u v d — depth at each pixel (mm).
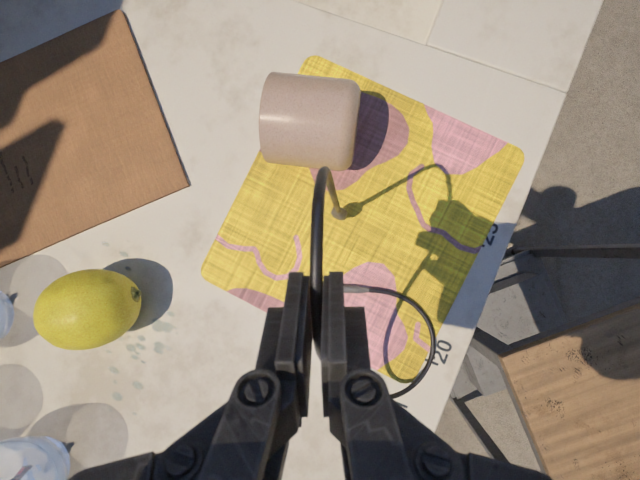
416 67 363
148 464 82
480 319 996
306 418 359
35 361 381
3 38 395
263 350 105
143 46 384
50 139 383
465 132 355
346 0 531
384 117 361
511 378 447
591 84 1239
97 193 377
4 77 388
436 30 362
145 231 377
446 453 78
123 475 80
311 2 535
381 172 360
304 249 362
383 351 354
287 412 92
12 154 385
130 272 376
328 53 369
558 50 353
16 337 383
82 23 389
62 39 386
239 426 81
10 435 380
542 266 1086
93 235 381
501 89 356
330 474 355
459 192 354
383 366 353
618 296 1211
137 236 377
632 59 1233
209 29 379
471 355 994
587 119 1237
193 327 370
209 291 370
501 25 358
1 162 386
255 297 364
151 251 376
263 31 375
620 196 1221
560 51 353
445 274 352
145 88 377
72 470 374
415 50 363
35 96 386
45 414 378
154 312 373
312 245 120
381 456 75
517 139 353
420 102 359
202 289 370
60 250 383
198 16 380
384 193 359
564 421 441
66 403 377
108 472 81
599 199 1225
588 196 1228
